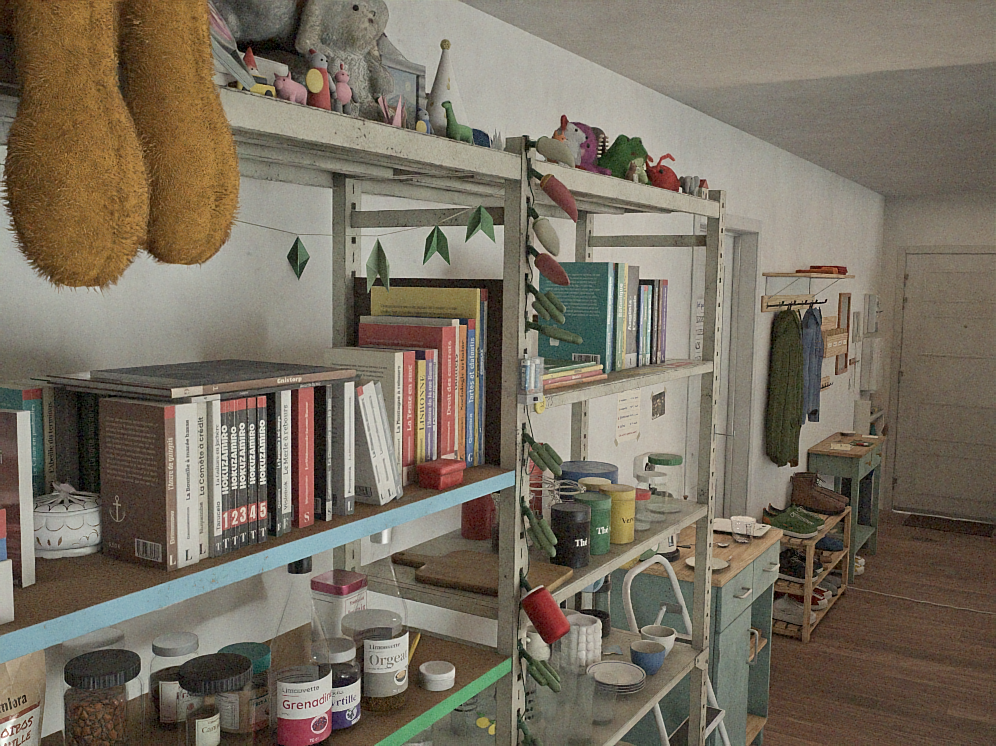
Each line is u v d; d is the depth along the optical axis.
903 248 7.536
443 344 1.523
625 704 2.187
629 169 1.986
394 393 1.438
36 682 1.143
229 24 1.118
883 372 7.691
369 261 1.283
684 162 3.808
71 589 0.968
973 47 2.797
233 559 1.078
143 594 0.970
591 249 2.635
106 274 0.802
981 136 4.466
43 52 0.763
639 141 2.097
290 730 1.247
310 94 1.159
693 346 4.008
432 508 1.403
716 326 2.440
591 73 3.060
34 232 0.769
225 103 1.019
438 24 2.338
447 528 2.516
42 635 0.877
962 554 6.506
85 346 1.564
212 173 0.857
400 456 1.459
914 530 7.122
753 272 4.722
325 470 1.246
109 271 0.801
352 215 1.762
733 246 4.748
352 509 1.293
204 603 1.817
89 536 1.075
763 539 3.578
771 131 4.413
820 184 5.748
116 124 0.782
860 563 6.142
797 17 2.509
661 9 2.454
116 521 1.068
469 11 2.449
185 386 1.052
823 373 6.140
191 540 1.055
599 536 2.004
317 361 2.044
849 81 3.294
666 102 3.608
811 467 5.894
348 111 1.206
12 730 1.105
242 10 1.158
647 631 2.511
